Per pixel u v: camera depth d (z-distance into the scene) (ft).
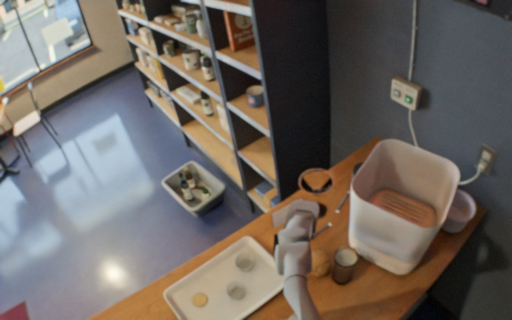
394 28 3.414
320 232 3.613
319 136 5.539
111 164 10.026
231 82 5.521
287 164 5.413
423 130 3.832
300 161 5.580
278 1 3.696
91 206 8.742
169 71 8.357
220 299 3.192
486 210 3.350
